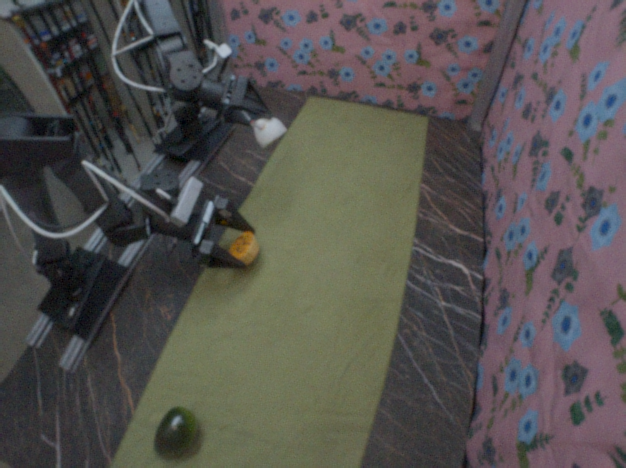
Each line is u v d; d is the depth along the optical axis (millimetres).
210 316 631
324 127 992
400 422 508
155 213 550
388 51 919
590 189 336
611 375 232
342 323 622
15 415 482
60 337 586
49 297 605
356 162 893
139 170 1877
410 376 557
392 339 600
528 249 488
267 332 612
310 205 801
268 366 572
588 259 314
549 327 362
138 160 1952
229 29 1004
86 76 2859
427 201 808
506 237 595
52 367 544
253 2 901
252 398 537
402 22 830
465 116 1009
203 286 671
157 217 555
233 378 558
